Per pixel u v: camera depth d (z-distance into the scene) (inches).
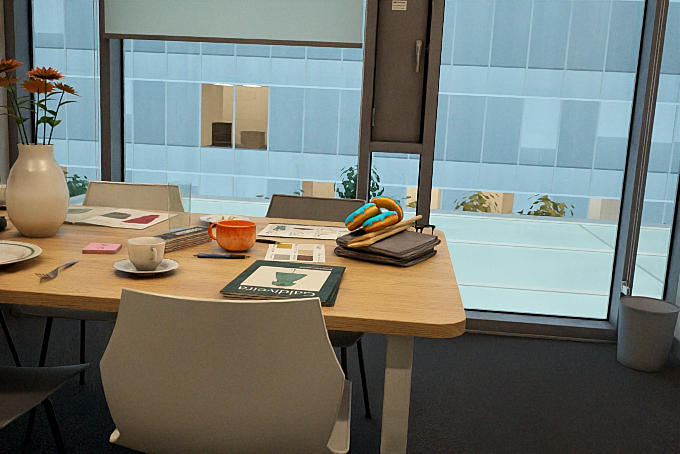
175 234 67.44
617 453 89.77
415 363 118.14
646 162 127.19
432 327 47.66
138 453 83.92
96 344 119.80
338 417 55.74
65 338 122.00
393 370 50.37
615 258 135.97
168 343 43.88
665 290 135.98
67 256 61.88
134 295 43.38
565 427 96.55
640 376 117.18
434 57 128.23
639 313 117.95
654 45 123.57
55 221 69.27
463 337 132.99
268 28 129.30
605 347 131.18
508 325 135.30
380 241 66.77
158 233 74.34
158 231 75.45
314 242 73.57
